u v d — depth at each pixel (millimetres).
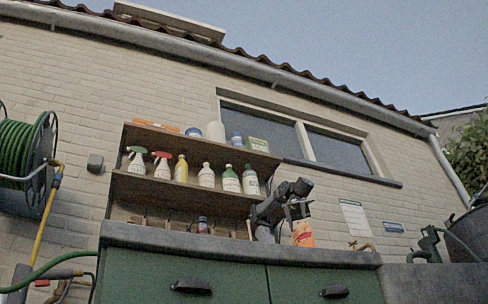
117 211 1428
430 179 2861
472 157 3195
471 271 1134
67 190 1391
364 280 878
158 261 700
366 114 3129
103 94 1935
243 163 1814
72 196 1381
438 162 3241
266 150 1928
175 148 1689
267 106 2669
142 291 636
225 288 714
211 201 1514
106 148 1654
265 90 2742
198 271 720
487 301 1048
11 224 1163
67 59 2041
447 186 2925
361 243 1881
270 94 2726
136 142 1636
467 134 3192
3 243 1095
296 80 2796
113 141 1706
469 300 1012
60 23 2192
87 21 2229
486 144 2967
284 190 1325
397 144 3079
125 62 2265
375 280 893
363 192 2256
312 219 1870
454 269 1098
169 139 1639
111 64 2184
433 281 1008
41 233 943
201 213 1581
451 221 2365
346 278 861
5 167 980
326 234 1826
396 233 2075
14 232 1147
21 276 784
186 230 1472
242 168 1844
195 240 747
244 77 2763
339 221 1943
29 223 1206
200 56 2536
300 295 770
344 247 1802
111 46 2348
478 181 3089
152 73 2290
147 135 1607
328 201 2036
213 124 1876
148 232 714
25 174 953
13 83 1698
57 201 1332
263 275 775
